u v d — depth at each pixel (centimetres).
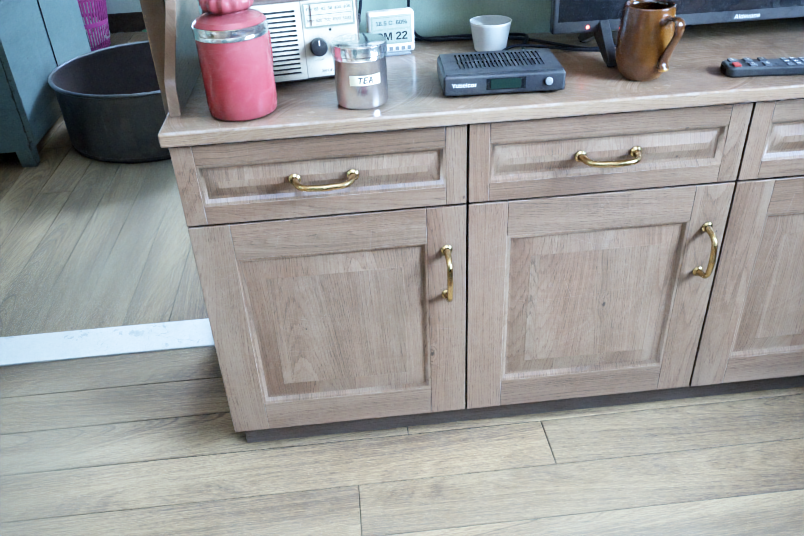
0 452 157.5
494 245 129.7
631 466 146.8
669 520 135.6
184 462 152.9
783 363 152.5
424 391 146.9
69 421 164.7
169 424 162.5
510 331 141.6
